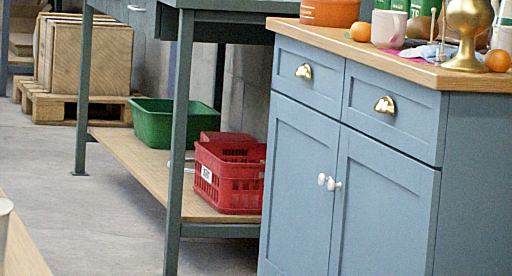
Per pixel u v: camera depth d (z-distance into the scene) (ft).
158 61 26.256
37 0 33.327
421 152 11.148
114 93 25.957
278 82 14.583
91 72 25.779
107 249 16.992
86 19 20.863
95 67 25.784
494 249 11.150
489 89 10.844
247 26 16.808
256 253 17.325
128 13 17.927
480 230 11.092
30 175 20.926
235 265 16.690
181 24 15.383
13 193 19.645
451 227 11.024
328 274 13.052
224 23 16.730
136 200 19.775
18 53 29.008
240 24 16.782
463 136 10.925
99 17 27.253
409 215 11.406
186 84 15.496
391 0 14.266
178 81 15.470
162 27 16.548
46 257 16.429
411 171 11.323
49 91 25.697
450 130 10.889
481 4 10.917
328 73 13.265
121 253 16.854
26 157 22.260
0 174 20.840
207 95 22.988
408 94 11.417
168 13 16.539
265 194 14.899
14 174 20.913
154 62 26.557
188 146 19.953
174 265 15.798
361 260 12.363
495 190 11.069
